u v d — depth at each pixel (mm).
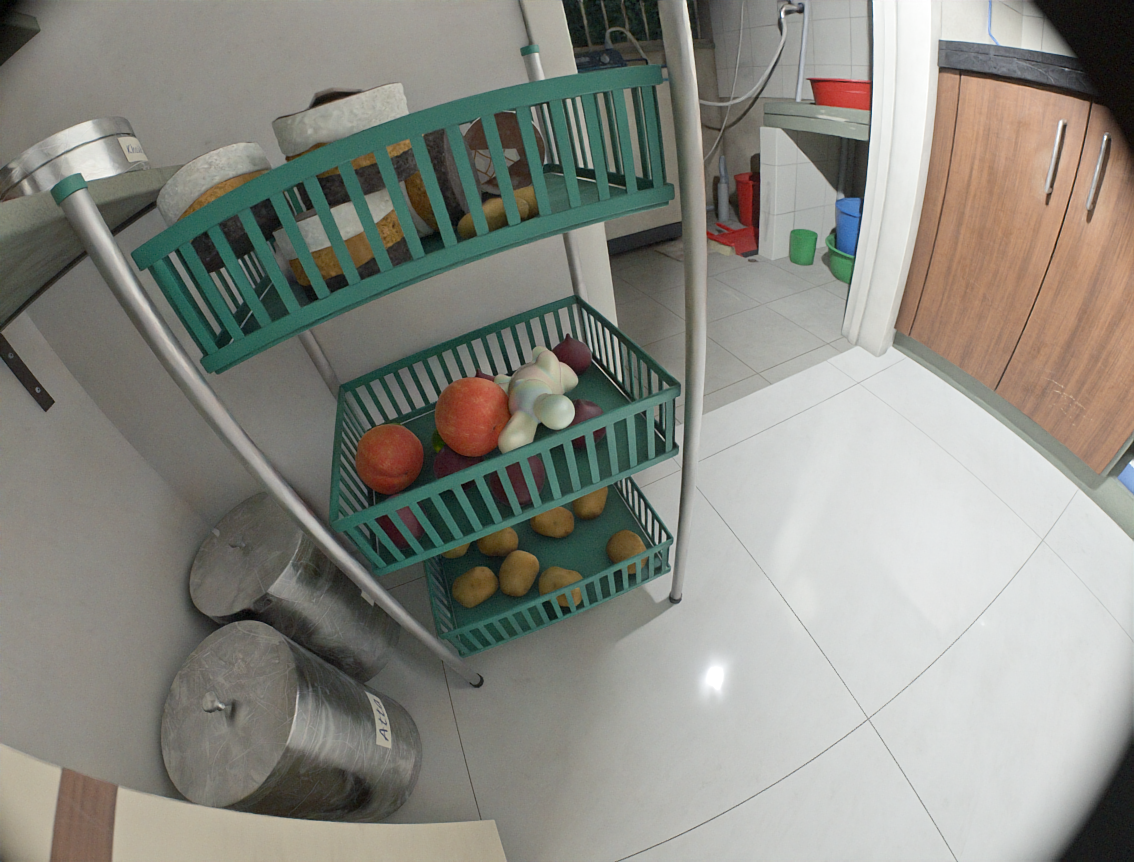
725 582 687
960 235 630
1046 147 349
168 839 95
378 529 385
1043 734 299
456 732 608
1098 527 440
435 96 404
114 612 393
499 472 386
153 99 290
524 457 383
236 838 125
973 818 283
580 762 538
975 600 494
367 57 352
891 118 605
